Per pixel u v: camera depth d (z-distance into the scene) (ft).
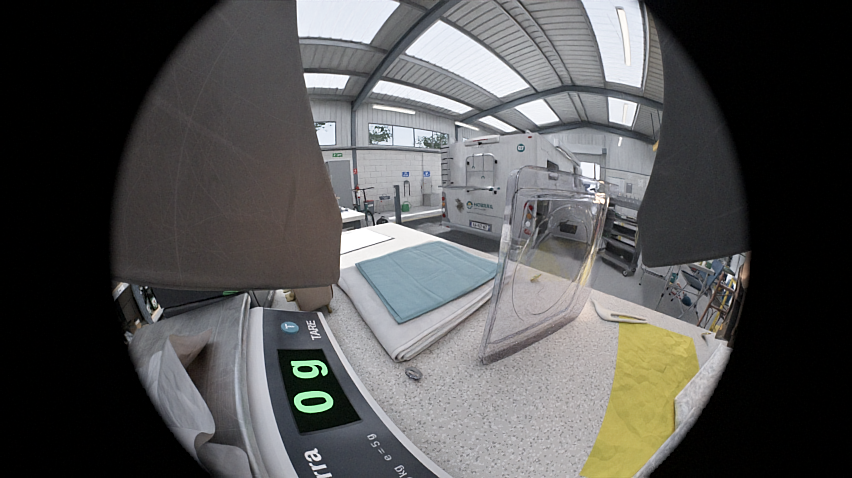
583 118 21.764
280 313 0.609
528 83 14.765
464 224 13.922
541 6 3.981
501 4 5.035
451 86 17.091
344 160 18.861
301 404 0.283
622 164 19.643
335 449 0.204
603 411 0.287
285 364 0.382
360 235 2.411
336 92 14.579
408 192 25.359
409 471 0.199
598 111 16.591
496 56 10.876
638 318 0.611
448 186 11.566
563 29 5.375
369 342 0.765
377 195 22.601
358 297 0.985
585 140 23.812
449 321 0.836
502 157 10.166
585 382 0.437
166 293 0.285
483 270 1.194
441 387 0.553
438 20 7.201
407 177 24.667
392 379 0.585
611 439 0.167
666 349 0.329
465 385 0.554
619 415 0.232
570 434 0.271
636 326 0.576
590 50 6.157
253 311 0.527
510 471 0.221
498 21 6.819
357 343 0.753
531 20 5.596
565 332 0.719
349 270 1.335
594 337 0.633
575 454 0.193
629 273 5.857
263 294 0.829
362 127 19.162
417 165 25.173
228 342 0.290
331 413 0.301
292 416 0.235
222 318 0.366
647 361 0.357
